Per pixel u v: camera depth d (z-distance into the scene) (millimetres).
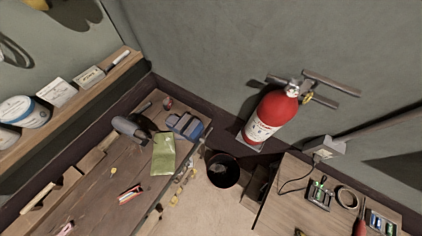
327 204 603
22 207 608
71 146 657
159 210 1131
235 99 610
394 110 317
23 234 559
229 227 1318
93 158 705
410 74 259
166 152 728
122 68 551
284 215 596
